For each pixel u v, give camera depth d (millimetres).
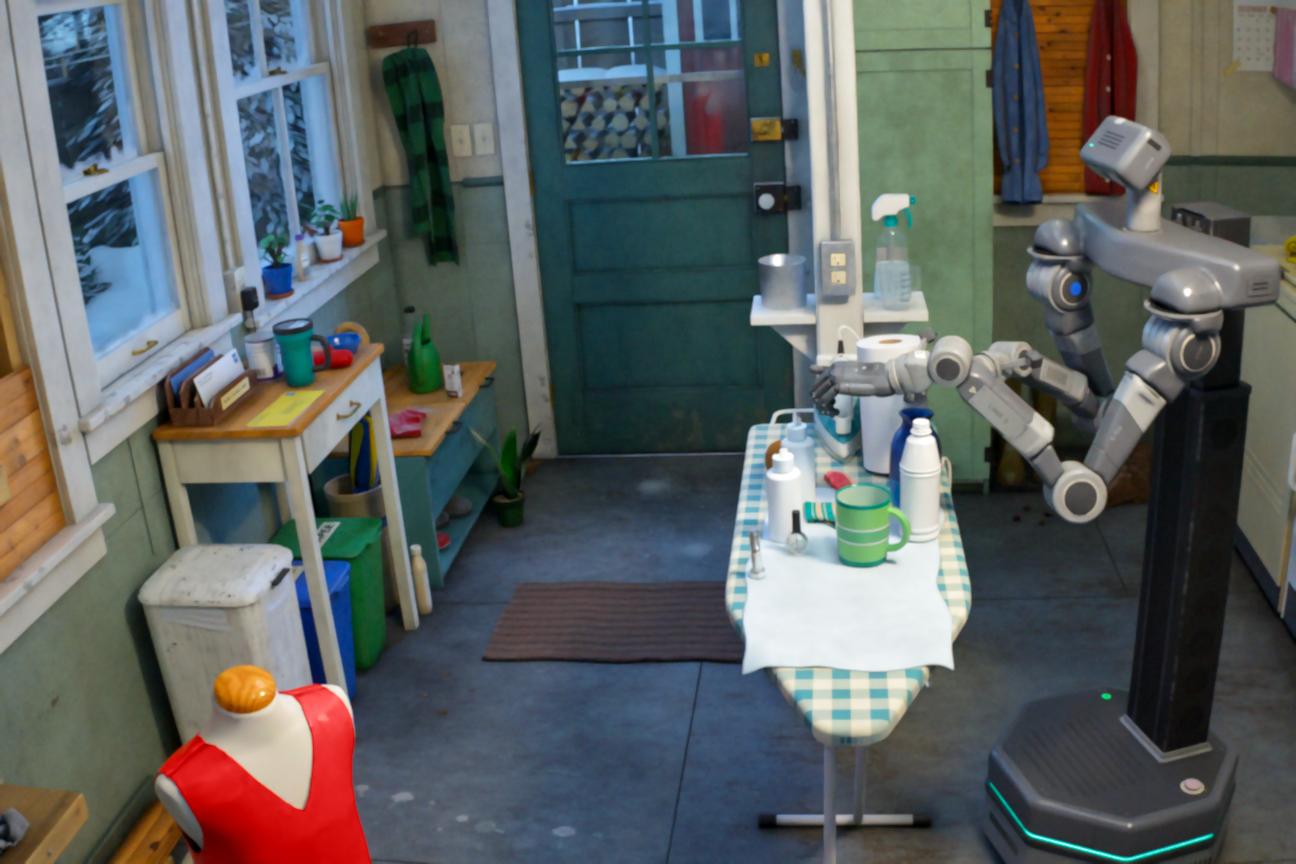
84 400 2685
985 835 2729
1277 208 4298
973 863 2646
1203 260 1991
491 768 3122
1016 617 3604
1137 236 2131
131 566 2906
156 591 2807
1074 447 4662
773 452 2378
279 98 3863
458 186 4679
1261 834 2603
